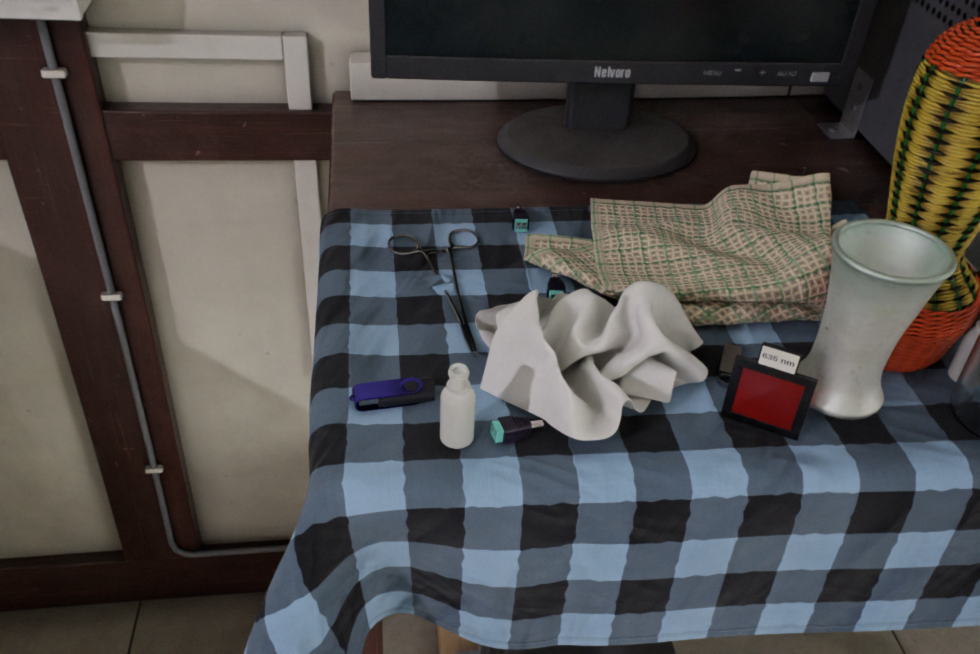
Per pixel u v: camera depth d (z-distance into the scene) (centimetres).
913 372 67.3
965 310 62.9
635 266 75.1
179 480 136.1
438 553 59.6
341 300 70.8
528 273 75.3
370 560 60.2
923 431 62.4
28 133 102.2
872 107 93.6
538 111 96.6
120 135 103.6
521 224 79.4
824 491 59.0
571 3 81.9
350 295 71.4
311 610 57.4
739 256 75.4
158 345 122.8
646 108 101.2
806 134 97.4
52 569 145.1
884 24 91.3
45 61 97.8
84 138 103.2
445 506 56.6
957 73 54.9
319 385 63.6
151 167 108.6
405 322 69.5
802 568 63.2
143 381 124.4
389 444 59.2
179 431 133.7
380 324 69.2
